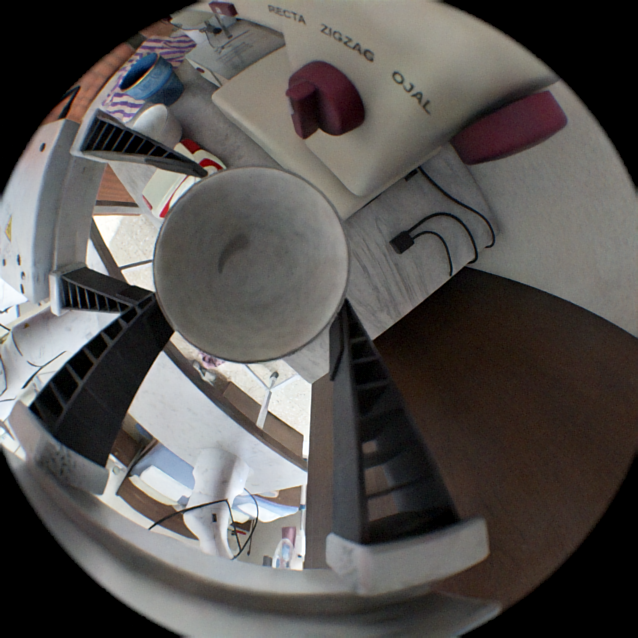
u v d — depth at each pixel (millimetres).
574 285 158
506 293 318
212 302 106
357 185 151
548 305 218
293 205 89
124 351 55
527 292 273
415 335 461
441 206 253
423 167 231
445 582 73
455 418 247
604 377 83
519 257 266
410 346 447
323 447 392
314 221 90
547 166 99
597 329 116
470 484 159
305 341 86
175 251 74
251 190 79
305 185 72
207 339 80
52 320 189
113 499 1046
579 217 96
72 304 72
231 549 1590
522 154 122
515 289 303
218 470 412
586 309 145
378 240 277
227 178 65
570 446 87
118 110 127
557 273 188
